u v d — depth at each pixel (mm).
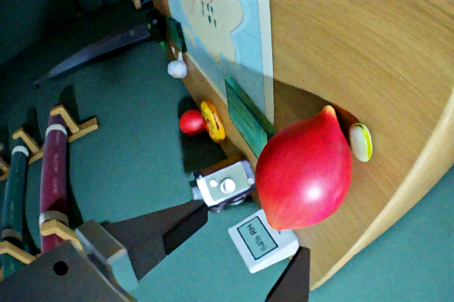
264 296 440
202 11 363
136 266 99
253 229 409
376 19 107
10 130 898
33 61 1457
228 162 472
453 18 63
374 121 144
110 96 915
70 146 761
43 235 433
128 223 108
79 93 973
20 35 1682
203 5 346
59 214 489
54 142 631
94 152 729
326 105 188
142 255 101
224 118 514
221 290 456
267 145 178
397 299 382
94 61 1161
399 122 123
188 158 679
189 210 125
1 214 591
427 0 71
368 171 167
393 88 118
